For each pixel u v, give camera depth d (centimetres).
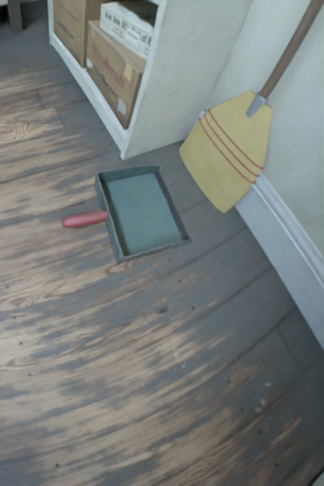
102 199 60.0
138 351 38.0
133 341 39.7
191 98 60.8
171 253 52.7
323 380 24.6
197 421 26.1
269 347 32.8
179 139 76.5
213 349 35.6
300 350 30.3
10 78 105.2
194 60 49.8
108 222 56.3
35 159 74.7
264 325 36.5
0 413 30.0
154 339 39.4
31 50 122.4
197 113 67.9
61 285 49.4
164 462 21.8
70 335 41.6
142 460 22.6
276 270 44.7
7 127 84.5
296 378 26.7
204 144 60.4
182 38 43.9
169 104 59.4
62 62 112.9
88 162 73.3
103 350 38.9
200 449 22.3
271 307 38.9
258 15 40.7
